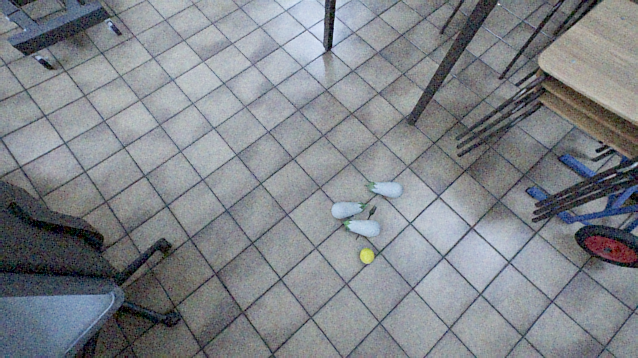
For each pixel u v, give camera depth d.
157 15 1.635
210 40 1.579
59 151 1.346
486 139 1.153
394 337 1.091
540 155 1.353
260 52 1.553
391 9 1.664
